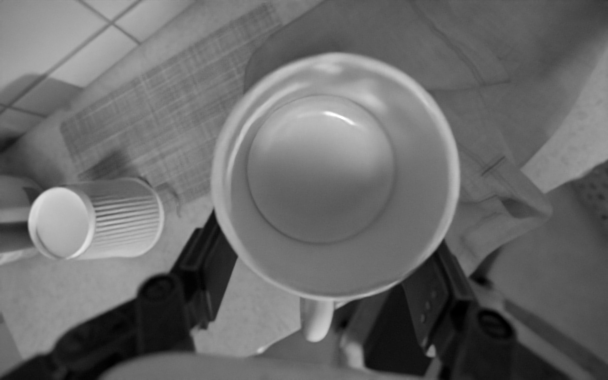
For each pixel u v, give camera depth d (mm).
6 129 344
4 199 307
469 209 271
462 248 255
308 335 121
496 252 1054
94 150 345
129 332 80
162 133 330
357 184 178
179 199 325
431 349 103
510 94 267
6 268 366
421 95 95
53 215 264
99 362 78
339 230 177
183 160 325
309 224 180
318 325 115
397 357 801
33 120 354
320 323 115
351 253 135
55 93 337
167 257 329
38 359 75
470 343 78
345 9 289
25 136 363
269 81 94
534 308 1031
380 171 175
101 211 260
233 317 315
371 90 115
